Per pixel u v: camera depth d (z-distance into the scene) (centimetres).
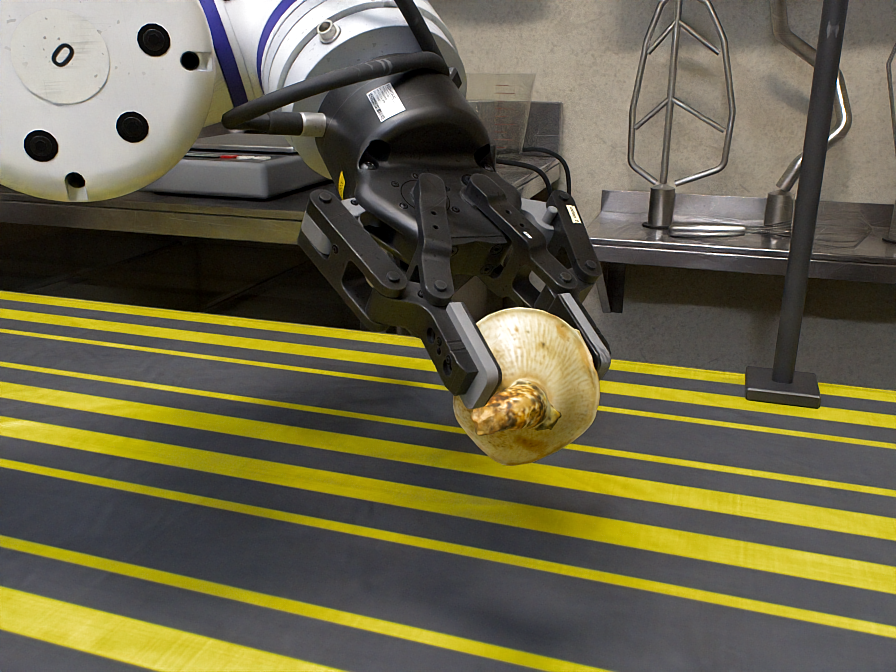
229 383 75.3
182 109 29.1
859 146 141.9
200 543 50.4
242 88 44.5
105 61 27.9
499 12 153.5
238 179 104.7
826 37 63.7
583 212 159.9
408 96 36.5
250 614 44.0
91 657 40.8
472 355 30.7
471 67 158.2
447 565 48.4
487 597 45.5
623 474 59.1
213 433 65.2
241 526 52.3
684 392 73.7
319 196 33.1
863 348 151.6
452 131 37.1
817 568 48.3
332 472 59.2
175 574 47.4
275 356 82.1
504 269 36.7
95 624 43.2
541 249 36.0
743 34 142.2
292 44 38.9
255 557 49.1
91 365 79.5
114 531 51.7
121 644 41.7
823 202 145.9
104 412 69.0
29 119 27.7
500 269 38.2
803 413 69.5
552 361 31.7
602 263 151.9
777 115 144.4
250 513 53.8
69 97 27.9
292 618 43.7
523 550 49.9
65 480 57.9
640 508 54.6
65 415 68.4
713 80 145.8
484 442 33.4
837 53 63.9
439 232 33.6
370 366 79.6
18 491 56.4
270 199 107.4
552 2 150.2
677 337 161.7
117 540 50.7
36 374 77.2
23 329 89.9
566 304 34.3
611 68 150.5
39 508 54.3
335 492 56.5
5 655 40.9
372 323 32.5
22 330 89.5
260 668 40.1
